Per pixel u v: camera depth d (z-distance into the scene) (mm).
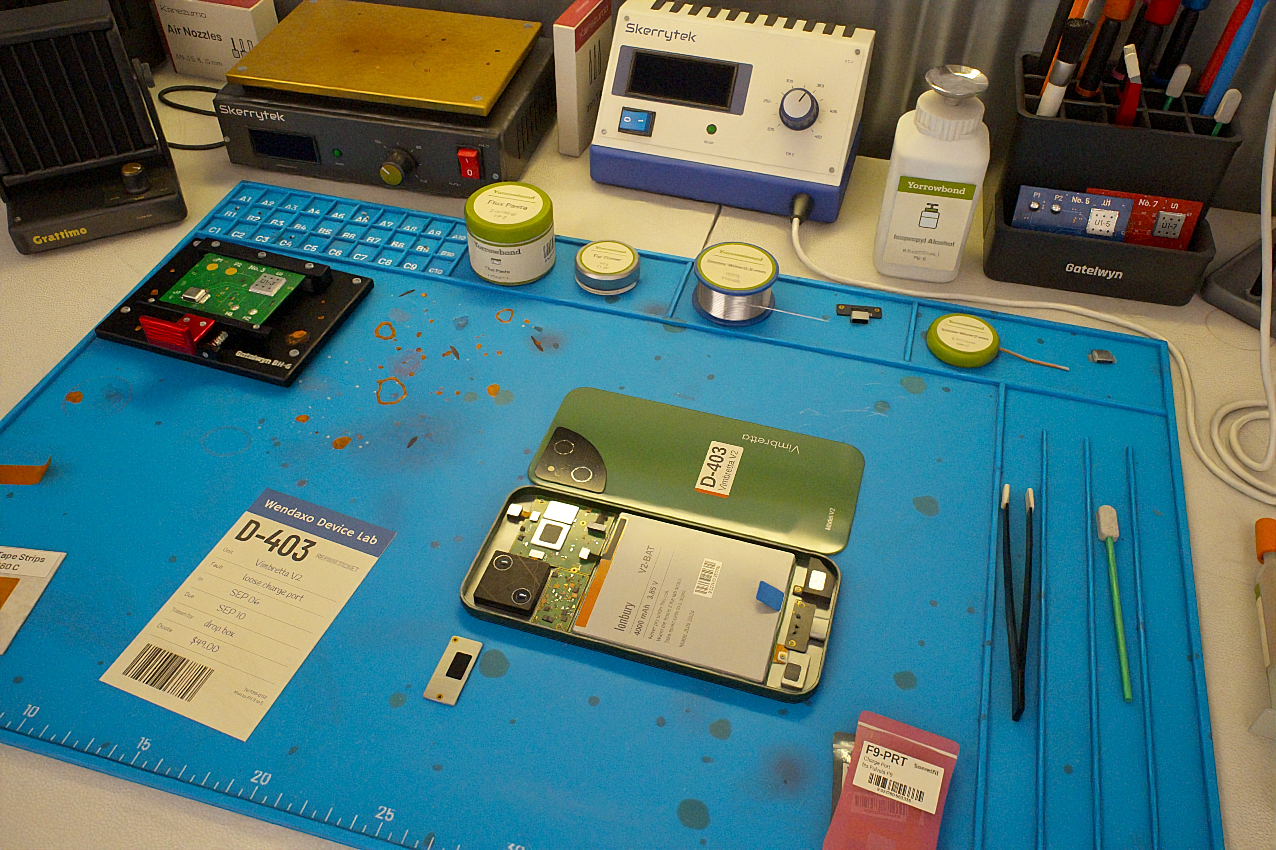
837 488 498
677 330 580
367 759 401
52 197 627
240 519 482
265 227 644
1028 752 405
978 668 431
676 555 462
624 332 578
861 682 426
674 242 642
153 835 382
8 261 622
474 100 627
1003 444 521
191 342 527
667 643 430
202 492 494
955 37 675
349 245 632
